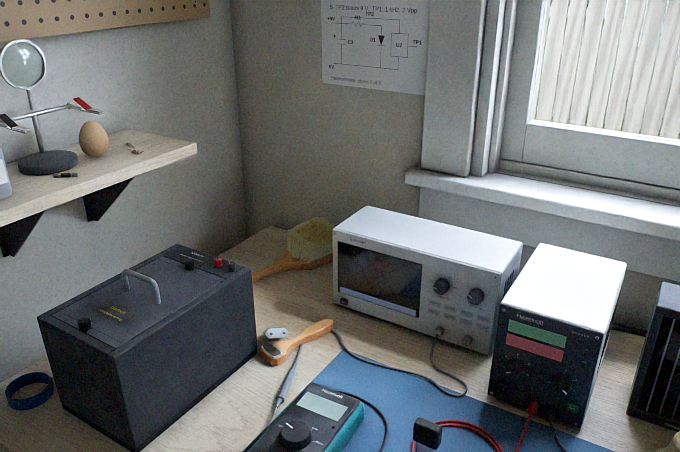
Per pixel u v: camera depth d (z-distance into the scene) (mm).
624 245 876
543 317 679
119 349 630
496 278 787
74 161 798
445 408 750
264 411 749
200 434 712
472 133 949
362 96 1046
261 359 847
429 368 827
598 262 798
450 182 964
